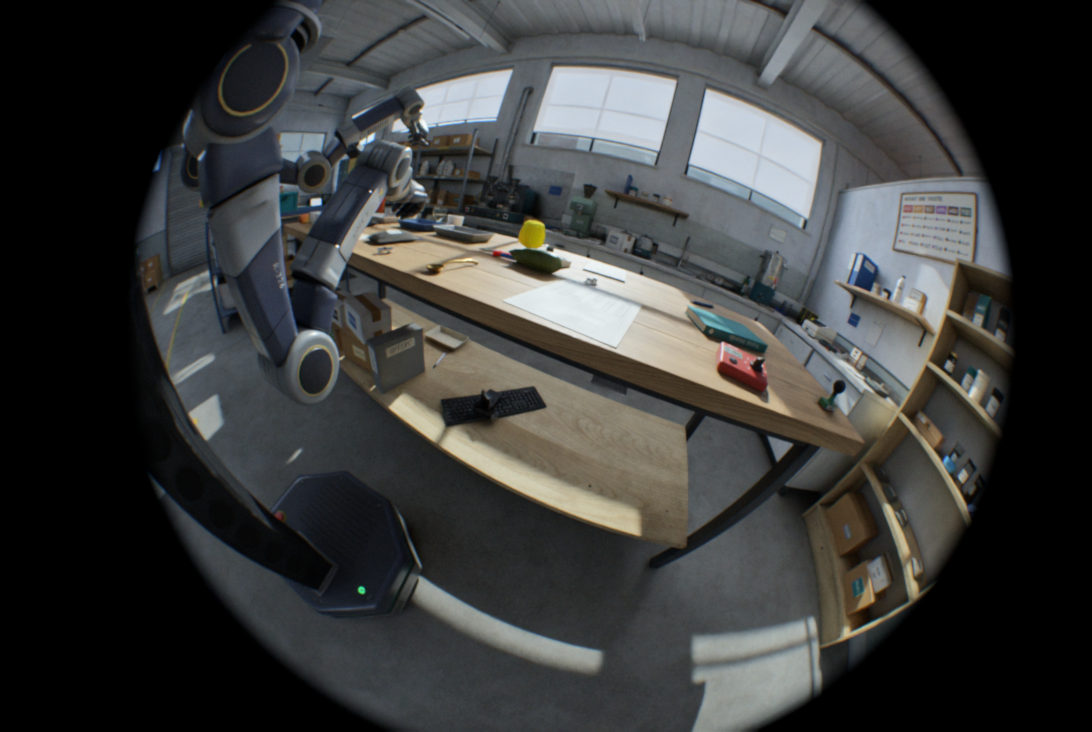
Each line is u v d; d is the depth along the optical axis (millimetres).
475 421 921
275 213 101
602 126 2272
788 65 929
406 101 363
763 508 980
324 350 202
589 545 784
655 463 929
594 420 1100
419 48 1818
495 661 274
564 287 593
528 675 243
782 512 934
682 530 646
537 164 2591
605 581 640
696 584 612
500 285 503
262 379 781
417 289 451
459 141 2351
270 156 67
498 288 484
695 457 1346
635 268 2132
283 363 146
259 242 93
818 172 1595
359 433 905
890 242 825
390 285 576
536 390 1169
